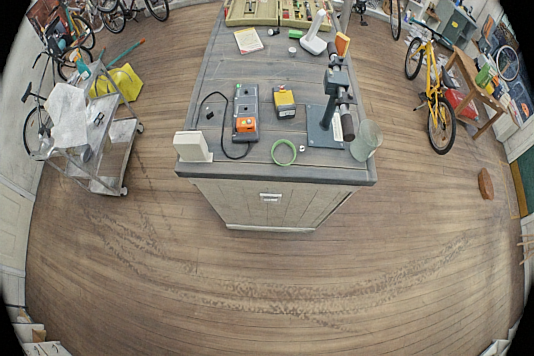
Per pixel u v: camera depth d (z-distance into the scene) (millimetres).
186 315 1219
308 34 720
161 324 1185
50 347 761
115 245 1357
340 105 454
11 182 1006
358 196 1490
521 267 1056
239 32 804
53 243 1312
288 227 1318
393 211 1445
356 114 664
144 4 2285
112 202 1476
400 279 1269
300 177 591
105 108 1233
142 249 1358
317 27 682
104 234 1382
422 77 2009
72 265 1264
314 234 1404
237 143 624
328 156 609
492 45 1520
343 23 1277
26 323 728
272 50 769
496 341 779
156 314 1206
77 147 1128
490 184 1415
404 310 1187
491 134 1797
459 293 1161
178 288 1278
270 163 605
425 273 1265
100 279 1254
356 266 1322
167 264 1330
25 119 1183
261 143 623
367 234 1394
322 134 627
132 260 1326
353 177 587
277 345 1163
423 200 1469
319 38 761
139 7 2646
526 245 1072
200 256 1356
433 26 2316
